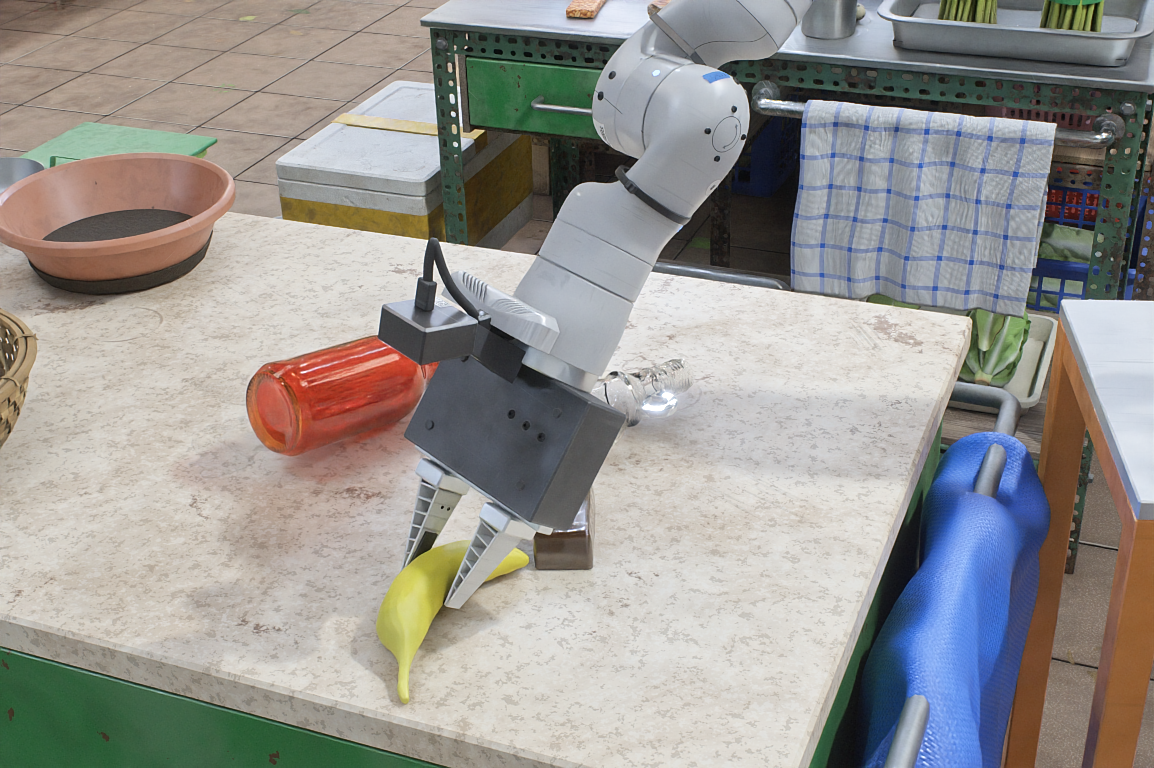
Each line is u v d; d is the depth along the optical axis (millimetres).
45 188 1545
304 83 4546
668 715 930
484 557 995
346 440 1216
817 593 1028
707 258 3414
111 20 5180
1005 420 1309
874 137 2096
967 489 1244
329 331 1379
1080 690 2155
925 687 1017
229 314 1414
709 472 1160
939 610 1077
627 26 2280
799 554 1066
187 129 4239
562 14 2344
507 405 996
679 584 1042
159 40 4966
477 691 954
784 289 2728
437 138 2677
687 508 1119
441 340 908
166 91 4524
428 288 915
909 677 1028
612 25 2287
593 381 1001
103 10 5289
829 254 2209
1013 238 2089
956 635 1065
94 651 1015
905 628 1095
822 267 2221
